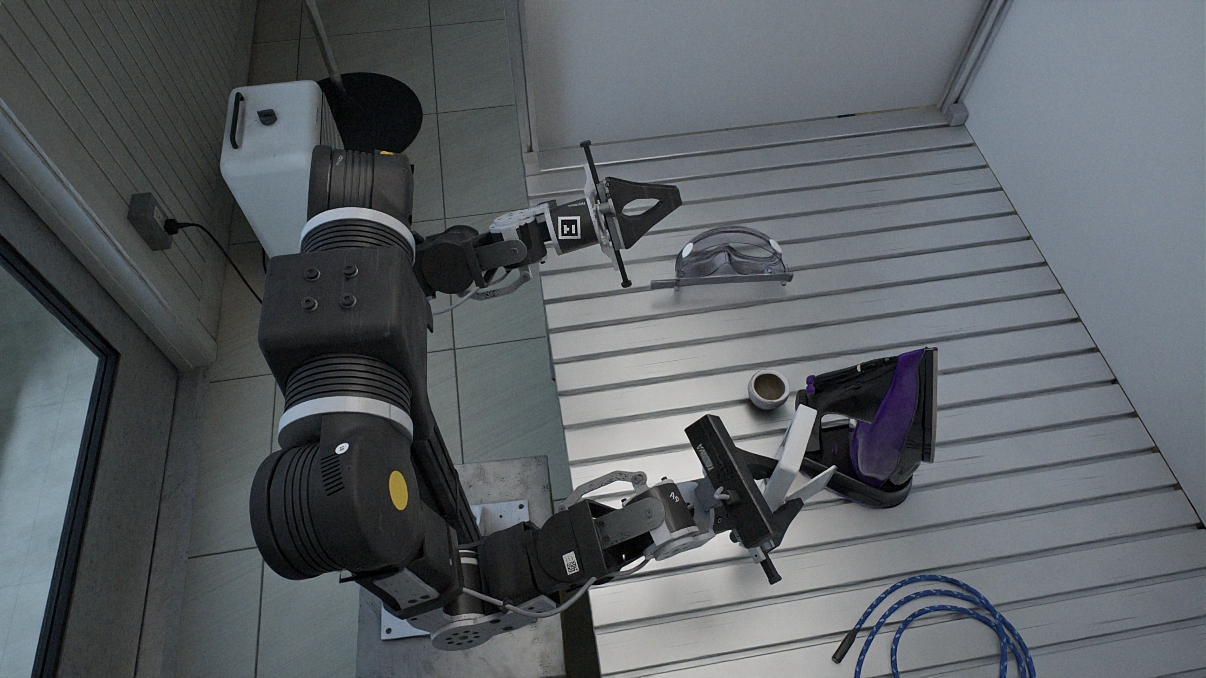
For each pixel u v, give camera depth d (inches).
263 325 23.61
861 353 45.98
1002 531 39.72
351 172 28.10
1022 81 49.07
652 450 42.24
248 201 71.98
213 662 64.04
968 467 41.61
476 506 51.52
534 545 28.25
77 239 61.39
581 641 65.07
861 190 52.37
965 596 37.71
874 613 37.50
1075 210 46.00
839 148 54.50
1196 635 37.03
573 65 48.80
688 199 51.85
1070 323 46.69
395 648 47.09
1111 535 39.64
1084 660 36.40
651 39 48.14
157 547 68.94
